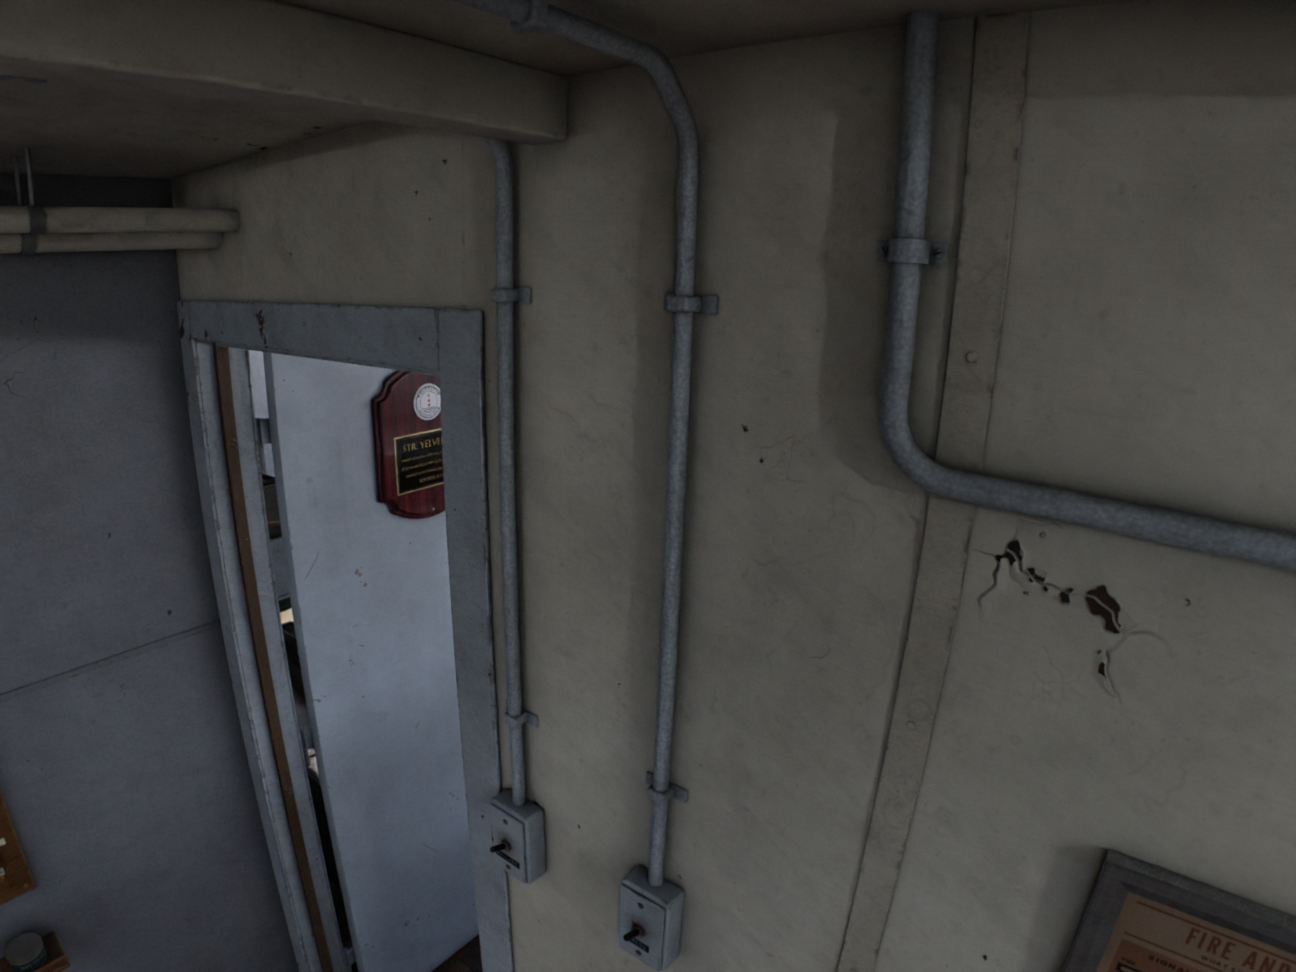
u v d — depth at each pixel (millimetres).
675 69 590
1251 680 426
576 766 873
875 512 573
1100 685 489
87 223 935
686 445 657
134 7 374
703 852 773
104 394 1248
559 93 654
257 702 1560
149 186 1230
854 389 562
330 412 1534
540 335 754
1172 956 478
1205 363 409
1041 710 519
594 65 617
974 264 482
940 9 436
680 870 802
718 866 764
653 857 794
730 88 565
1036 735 525
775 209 567
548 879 970
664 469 694
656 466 699
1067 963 525
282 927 1778
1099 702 491
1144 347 429
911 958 635
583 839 899
